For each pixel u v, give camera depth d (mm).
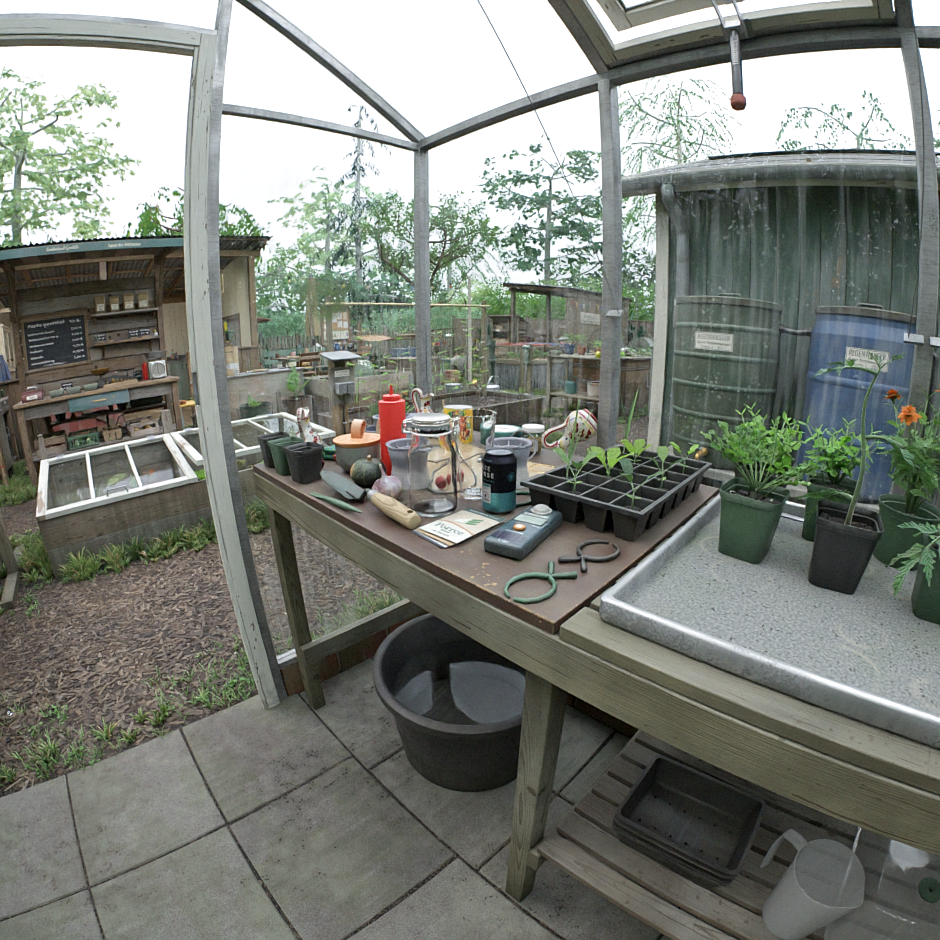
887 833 241
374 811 983
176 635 1617
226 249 6077
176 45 700
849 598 462
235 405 4879
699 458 2262
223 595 1941
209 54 759
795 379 2300
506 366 7743
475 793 1045
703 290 2569
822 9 440
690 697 381
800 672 332
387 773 1103
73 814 794
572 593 542
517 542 625
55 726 1055
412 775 1100
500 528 669
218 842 834
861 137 10506
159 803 903
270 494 1026
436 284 9455
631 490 725
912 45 381
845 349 1614
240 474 2635
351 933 673
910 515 479
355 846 881
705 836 603
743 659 369
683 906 521
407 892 777
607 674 444
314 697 1307
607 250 955
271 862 811
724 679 377
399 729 1083
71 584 1894
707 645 394
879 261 1782
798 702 332
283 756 1129
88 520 2018
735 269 2388
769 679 352
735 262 2375
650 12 661
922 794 221
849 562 459
